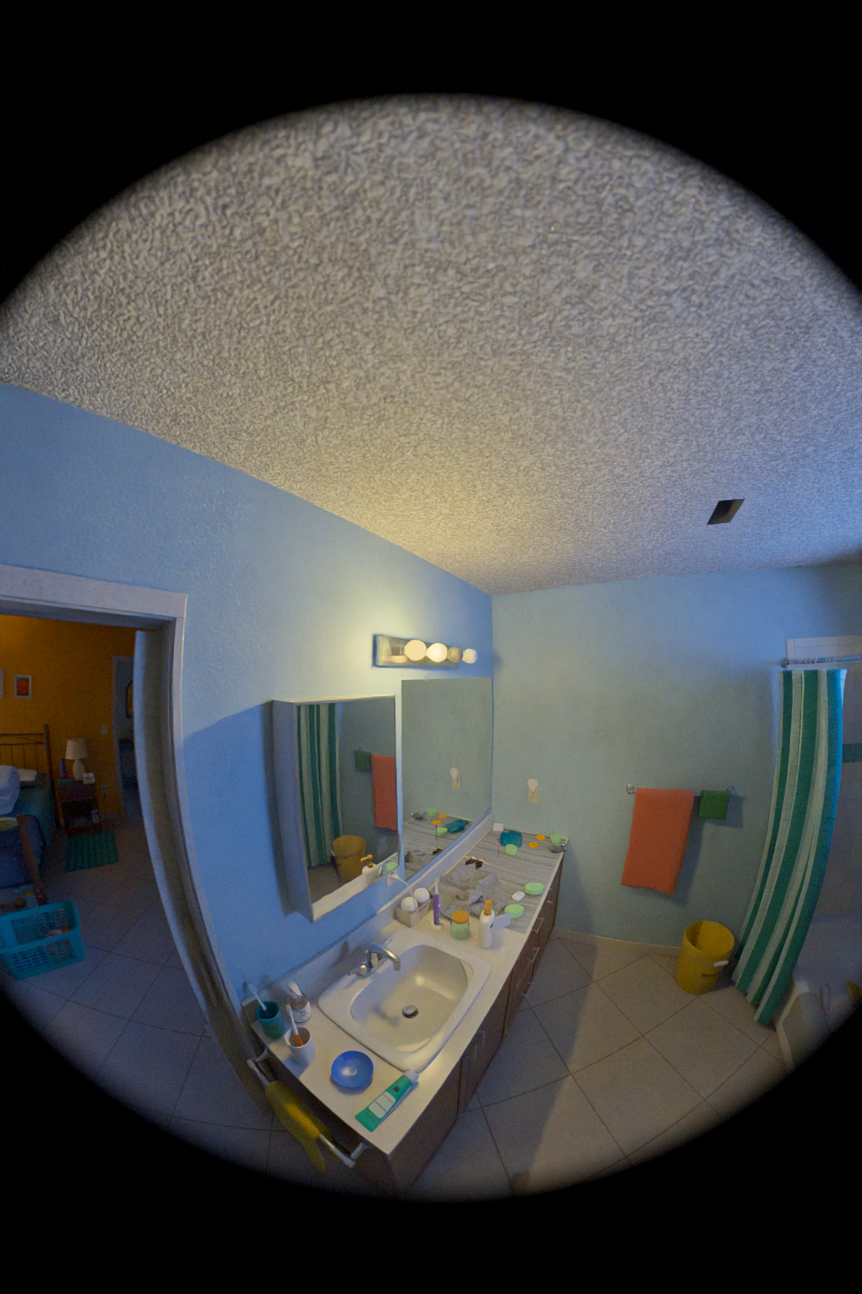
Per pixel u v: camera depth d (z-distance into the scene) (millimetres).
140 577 504
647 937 1341
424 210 180
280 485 794
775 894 804
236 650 705
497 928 1003
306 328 341
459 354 416
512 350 401
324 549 960
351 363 426
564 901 1683
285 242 198
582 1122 417
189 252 168
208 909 522
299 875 699
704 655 1419
